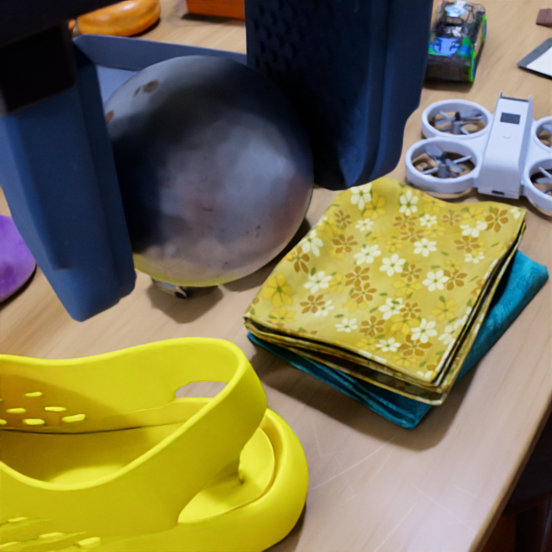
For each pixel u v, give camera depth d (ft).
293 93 0.467
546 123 1.800
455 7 2.158
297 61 0.449
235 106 0.401
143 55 2.279
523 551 2.446
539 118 1.914
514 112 1.737
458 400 1.307
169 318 1.533
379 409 1.291
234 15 2.511
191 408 1.201
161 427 1.213
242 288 1.572
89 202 0.334
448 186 1.680
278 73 0.472
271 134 0.410
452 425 1.271
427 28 0.394
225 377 1.098
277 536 1.095
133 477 0.961
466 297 1.319
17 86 0.272
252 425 1.010
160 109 0.397
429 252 1.427
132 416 1.209
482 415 1.277
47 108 0.291
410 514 1.157
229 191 0.399
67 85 0.286
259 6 0.453
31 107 0.286
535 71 2.098
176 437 0.948
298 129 0.431
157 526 1.021
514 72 2.101
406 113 0.430
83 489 0.966
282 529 1.093
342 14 0.387
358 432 1.286
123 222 0.358
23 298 1.627
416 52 0.400
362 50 0.390
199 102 0.397
